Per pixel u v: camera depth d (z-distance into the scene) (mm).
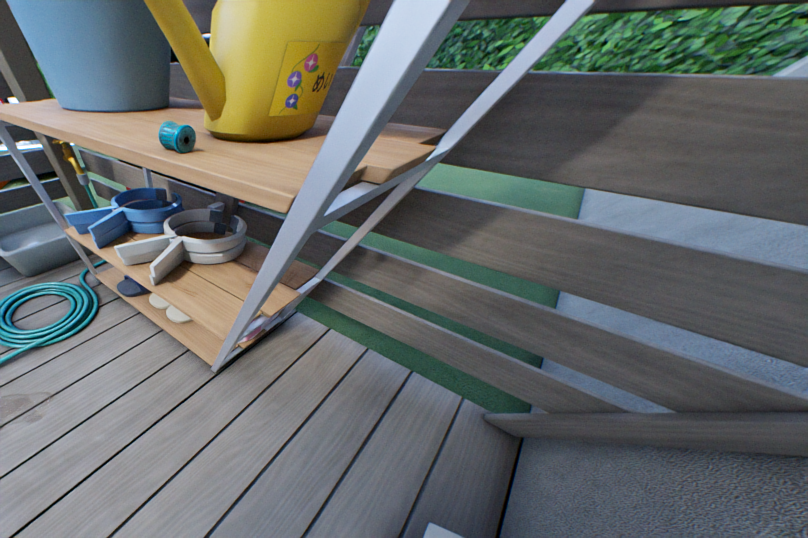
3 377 581
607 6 184
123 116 297
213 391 558
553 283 311
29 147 1327
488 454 471
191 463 459
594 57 2116
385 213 323
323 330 683
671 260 243
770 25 1670
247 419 515
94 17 231
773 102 171
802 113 168
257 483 438
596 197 1216
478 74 241
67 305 749
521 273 325
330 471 451
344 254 406
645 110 201
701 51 1852
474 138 271
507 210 293
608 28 2004
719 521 271
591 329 318
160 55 282
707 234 590
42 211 988
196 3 353
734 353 378
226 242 437
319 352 632
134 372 591
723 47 1806
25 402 539
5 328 651
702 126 192
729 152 192
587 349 335
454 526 399
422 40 68
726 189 202
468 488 434
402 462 461
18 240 949
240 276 465
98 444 481
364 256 456
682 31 1853
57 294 774
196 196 653
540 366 641
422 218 355
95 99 295
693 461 318
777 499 258
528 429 459
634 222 831
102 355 625
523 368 408
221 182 153
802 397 249
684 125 196
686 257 236
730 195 203
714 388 283
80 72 271
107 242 536
